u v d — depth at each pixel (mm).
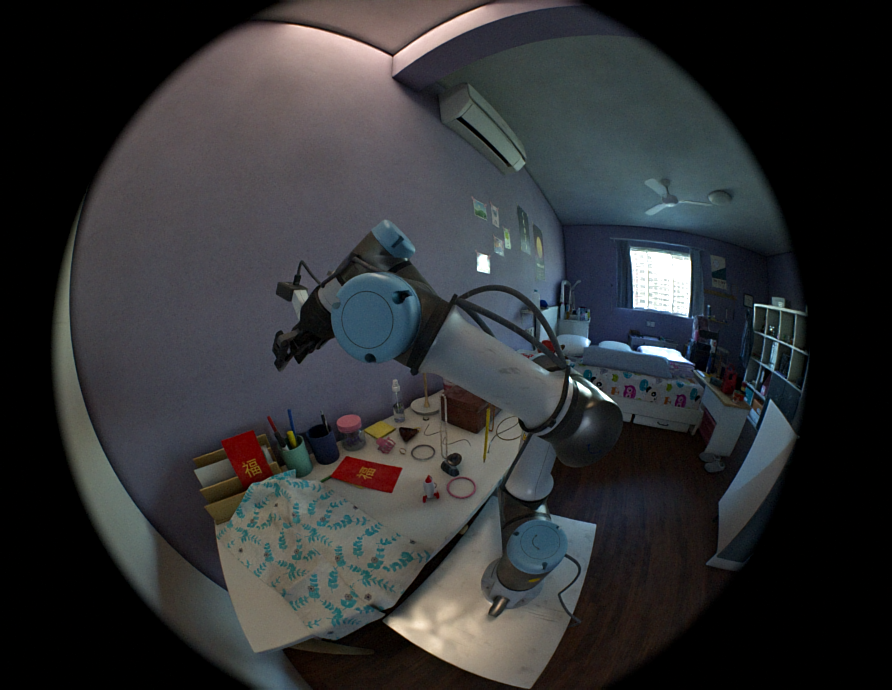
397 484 457
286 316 482
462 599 232
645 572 282
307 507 356
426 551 282
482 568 299
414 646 289
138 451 142
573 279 3550
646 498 701
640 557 381
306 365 541
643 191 1280
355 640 284
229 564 150
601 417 141
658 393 1262
